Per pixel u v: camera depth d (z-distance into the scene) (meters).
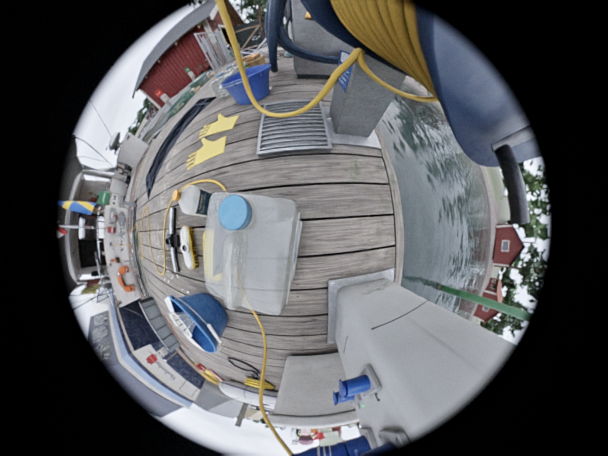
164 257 0.501
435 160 1.001
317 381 0.218
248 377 0.420
